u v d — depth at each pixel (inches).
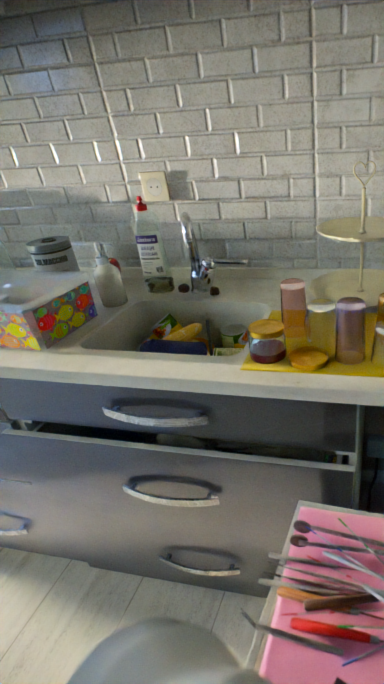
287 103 40.49
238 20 37.57
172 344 40.00
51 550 54.52
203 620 50.15
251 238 48.98
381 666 19.64
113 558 51.07
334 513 27.41
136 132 44.78
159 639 10.93
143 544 47.61
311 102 40.04
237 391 31.73
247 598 52.21
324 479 34.02
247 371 32.46
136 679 9.81
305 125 41.25
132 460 37.76
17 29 41.43
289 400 31.81
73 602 52.92
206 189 46.77
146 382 33.12
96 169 47.95
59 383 35.93
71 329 39.90
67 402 37.13
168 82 41.49
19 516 51.02
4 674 46.19
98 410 36.89
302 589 22.77
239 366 33.19
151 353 35.95
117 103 43.52
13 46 42.38
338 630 20.63
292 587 22.94
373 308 41.51
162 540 46.24
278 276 50.36
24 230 54.44
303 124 41.24
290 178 44.36
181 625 11.73
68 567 57.24
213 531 43.12
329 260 48.61
